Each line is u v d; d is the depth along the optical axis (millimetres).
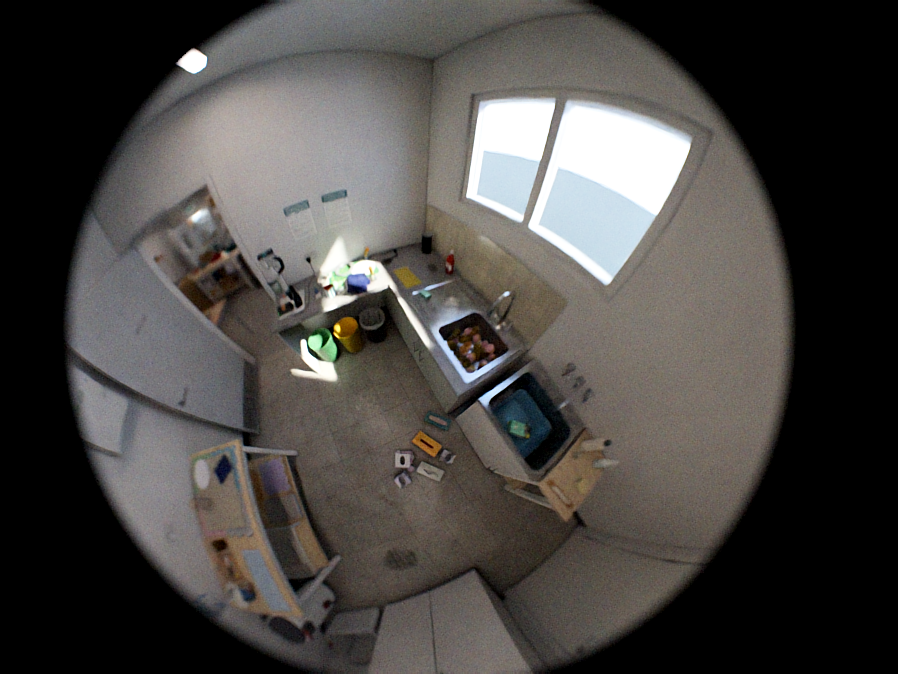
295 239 1138
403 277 1460
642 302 398
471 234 1186
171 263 1728
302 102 410
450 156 944
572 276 670
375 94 562
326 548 730
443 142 910
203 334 941
